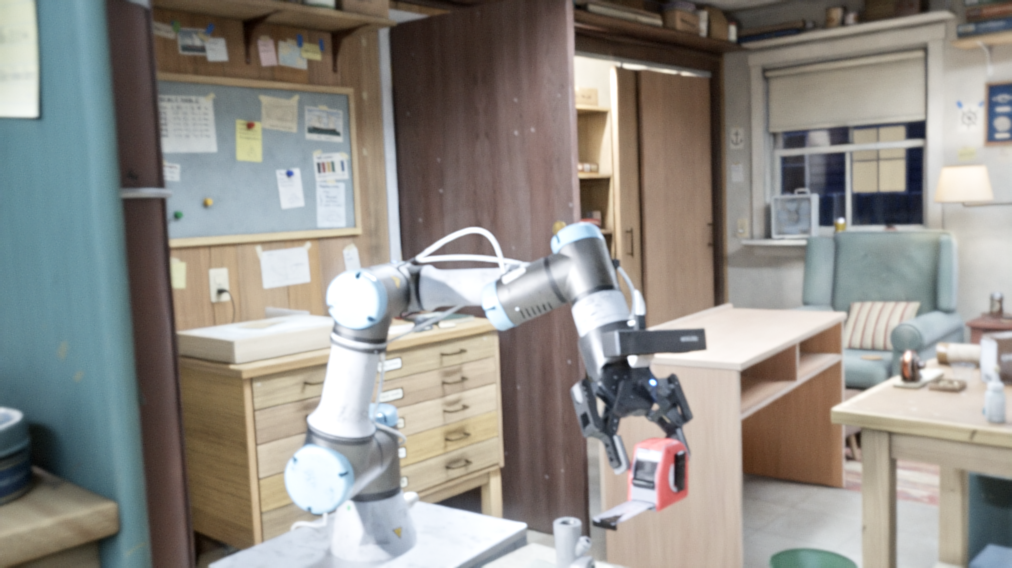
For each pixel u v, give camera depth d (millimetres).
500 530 1371
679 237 5389
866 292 4892
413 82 3587
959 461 1979
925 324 4166
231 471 2508
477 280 1203
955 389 2204
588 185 5524
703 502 2892
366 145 3570
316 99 3371
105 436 373
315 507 1159
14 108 400
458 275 1215
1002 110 4639
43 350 410
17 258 420
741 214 5700
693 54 5367
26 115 391
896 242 4804
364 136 3561
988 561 2353
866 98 5125
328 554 1304
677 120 5330
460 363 3050
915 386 2257
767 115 5556
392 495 1302
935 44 4820
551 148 3232
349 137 3491
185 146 2987
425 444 2919
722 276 5723
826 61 5283
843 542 3226
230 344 2460
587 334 1015
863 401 2160
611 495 3094
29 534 344
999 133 4659
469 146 3453
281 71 3268
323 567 1258
